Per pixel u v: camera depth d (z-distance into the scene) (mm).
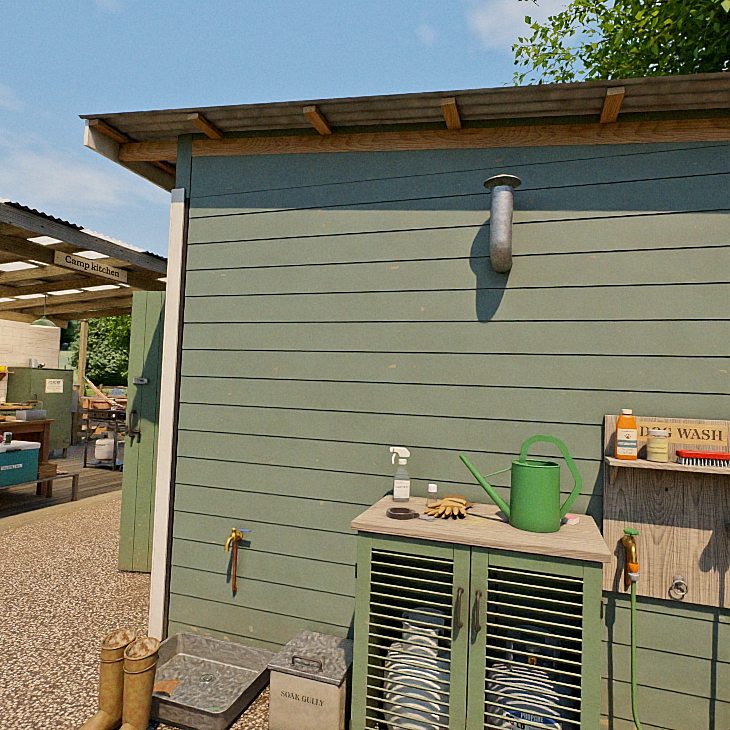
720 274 1869
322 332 2361
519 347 2079
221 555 2471
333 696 1880
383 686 1898
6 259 5106
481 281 2141
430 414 2181
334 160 2386
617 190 1995
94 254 5448
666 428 1880
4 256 5117
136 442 3528
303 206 2422
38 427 5578
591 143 2032
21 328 7906
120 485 6289
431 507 1907
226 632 2443
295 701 1926
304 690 1917
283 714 1939
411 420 2209
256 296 2483
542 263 2070
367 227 2315
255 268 2492
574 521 1816
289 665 1961
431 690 1651
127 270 6070
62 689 2174
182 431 2579
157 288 6058
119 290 6864
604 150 2017
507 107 2067
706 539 1824
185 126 2578
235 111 2379
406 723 1754
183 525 2547
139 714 1806
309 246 2404
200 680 2211
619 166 1996
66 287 6389
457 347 2159
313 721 1899
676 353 1900
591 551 1512
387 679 1700
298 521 2350
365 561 1743
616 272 1980
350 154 2362
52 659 2400
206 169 2612
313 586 2310
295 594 2339
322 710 1890
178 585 2538
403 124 2287
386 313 2266
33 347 8103
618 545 1911
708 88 1785
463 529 1698
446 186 2210
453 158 2208
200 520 2519
